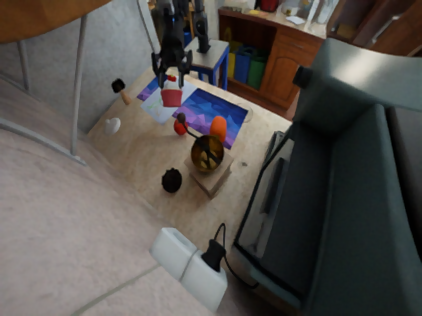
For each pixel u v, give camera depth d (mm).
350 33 2147
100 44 514
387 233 81
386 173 97
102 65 560
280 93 1489
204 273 151
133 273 108
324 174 178
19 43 295
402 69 155
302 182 175
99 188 210
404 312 66
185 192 448
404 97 132
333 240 127
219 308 151
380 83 145
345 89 147
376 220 91
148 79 727
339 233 122
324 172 179
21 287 50
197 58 775
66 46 415
